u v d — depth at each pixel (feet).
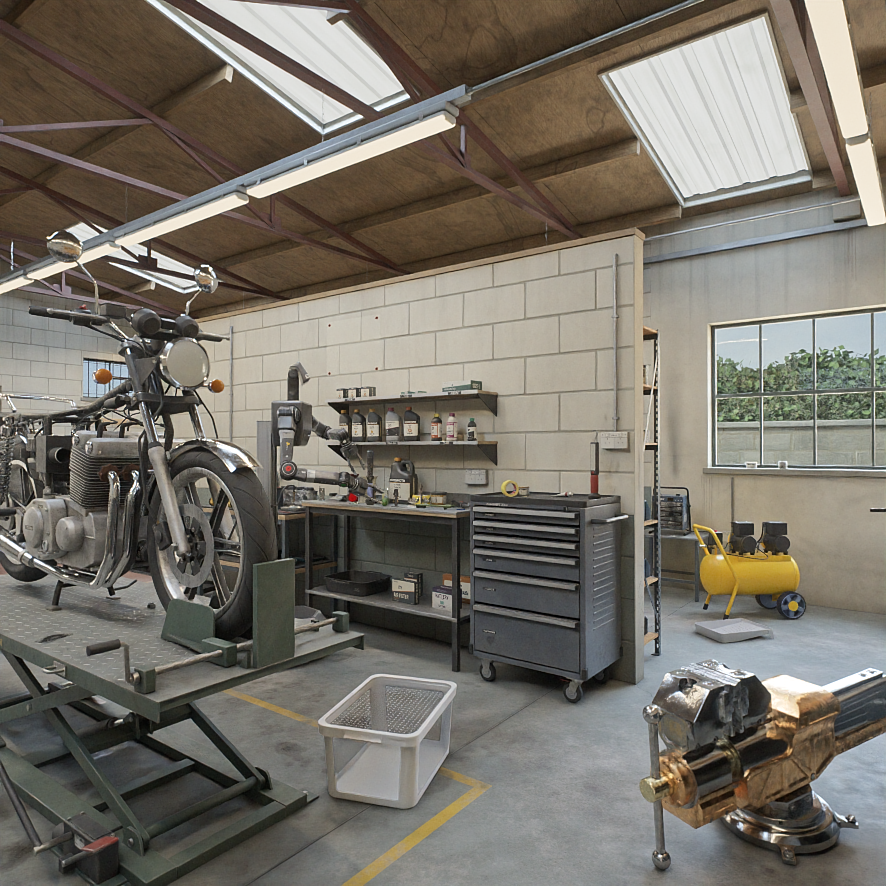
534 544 10.646
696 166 17.012
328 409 16.036
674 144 16.233
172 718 8.192
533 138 16.249
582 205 19.063
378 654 13.000
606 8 12.203
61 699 7.256
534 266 12.595
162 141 18.194
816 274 17.080
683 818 6.446
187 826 7.094
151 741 8.977
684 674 6.798
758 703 6.645
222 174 19.576
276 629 6.370
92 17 13.866
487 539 11.198
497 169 17.740
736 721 6.549
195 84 15.471
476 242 22.105
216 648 6.283
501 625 11.137
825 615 16.006
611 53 12.712
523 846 6.735
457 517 11.925
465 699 10.672
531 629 10.786
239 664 6.320
